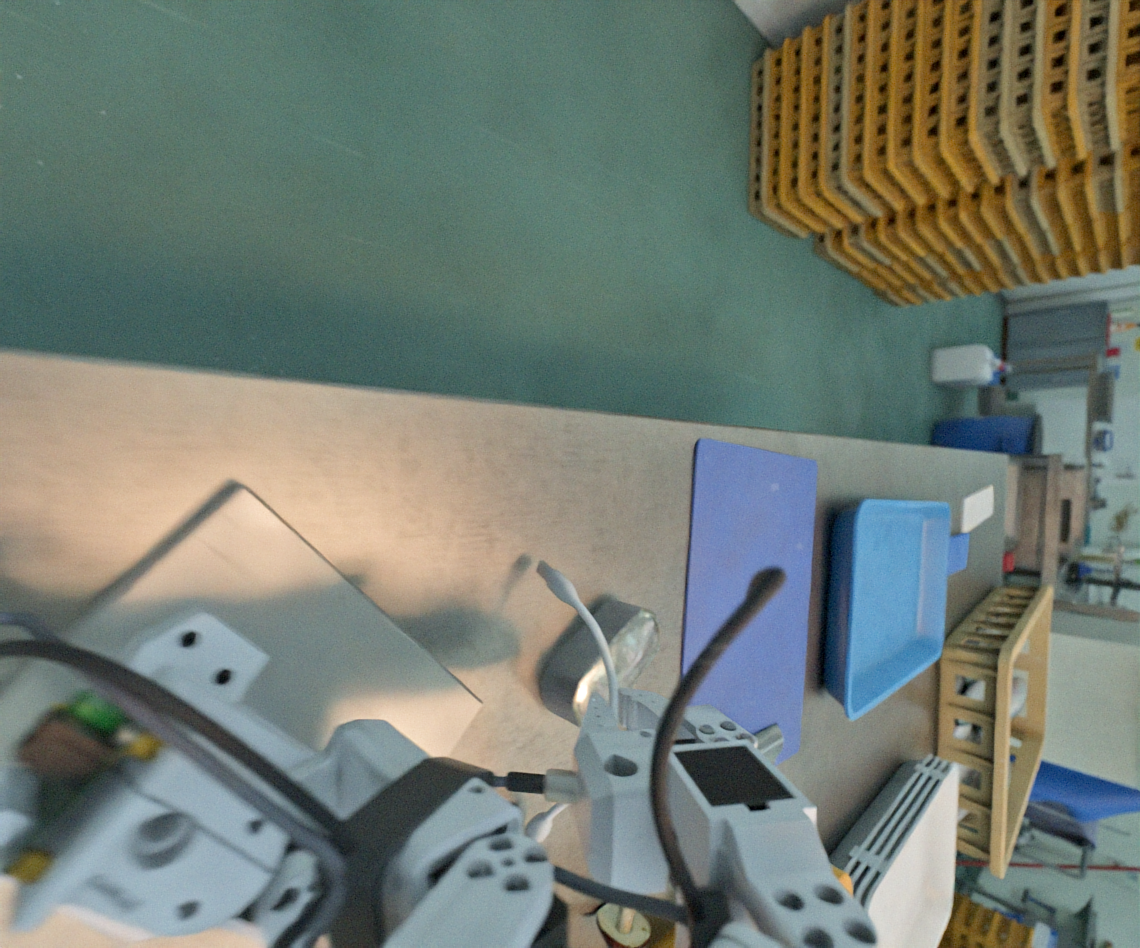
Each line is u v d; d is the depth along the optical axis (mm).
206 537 195
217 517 197
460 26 1224
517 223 1356
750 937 111
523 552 309
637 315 1687
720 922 129
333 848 132
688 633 421
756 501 488
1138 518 5417
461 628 282
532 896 123
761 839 135
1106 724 1949
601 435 349
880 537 730
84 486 179
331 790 197
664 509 399
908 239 2339
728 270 2038
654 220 1725
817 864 132
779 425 2375
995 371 4029
